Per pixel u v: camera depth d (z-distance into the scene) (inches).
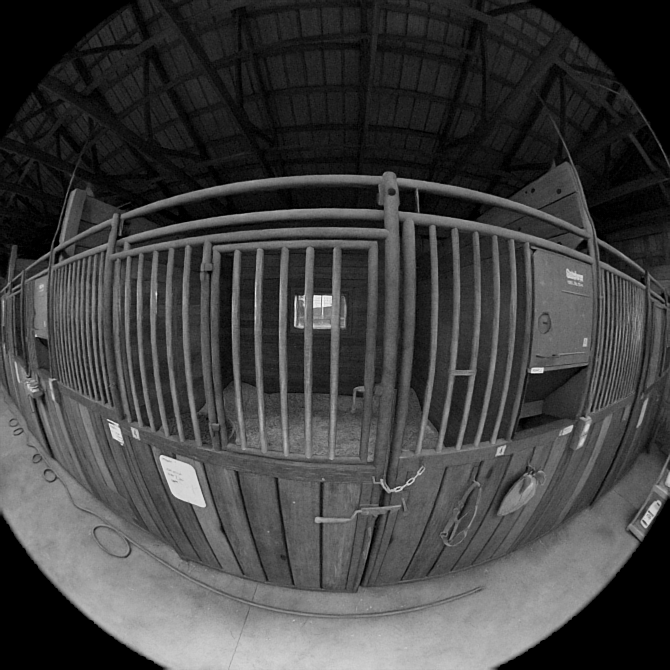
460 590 26.54
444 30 32.70
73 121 37.61
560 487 30.25
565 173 28.56
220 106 79.24
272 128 96.33
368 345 28.33
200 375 130.76
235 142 106.92
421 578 33.89
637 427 24.51
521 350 31.58
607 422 28.28
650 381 21.62
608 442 28.44
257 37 43.74
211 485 31.23
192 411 30.46
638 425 24.13
